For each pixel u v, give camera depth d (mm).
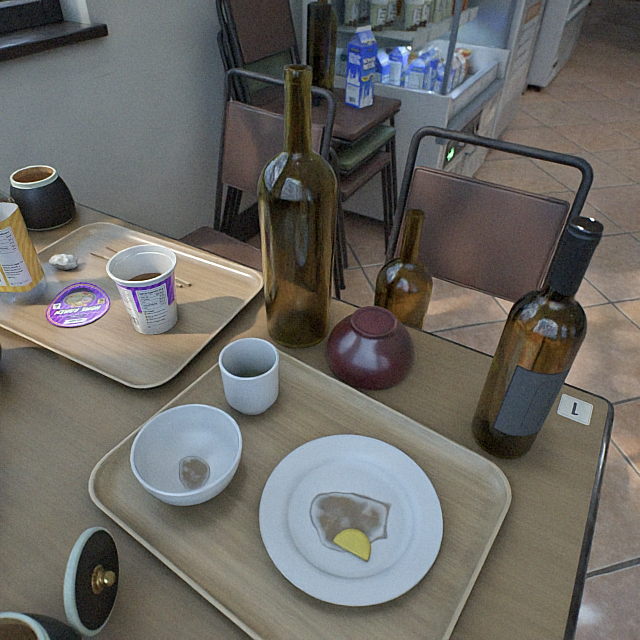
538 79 4040
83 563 434
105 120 1469
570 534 543
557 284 474
